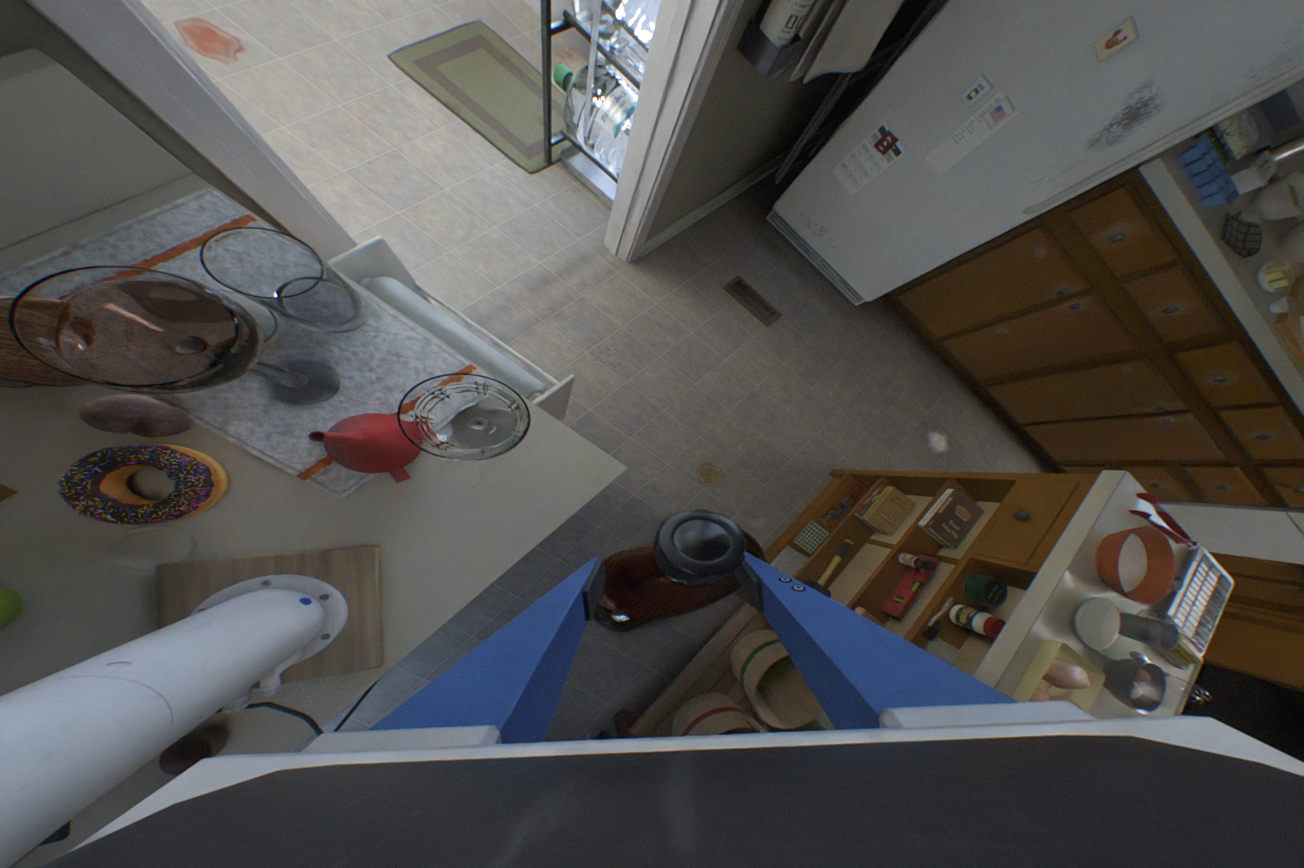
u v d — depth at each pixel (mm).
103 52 263
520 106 1335
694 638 1450
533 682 64
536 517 429
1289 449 1343
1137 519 820
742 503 1545
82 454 317
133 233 331
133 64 276
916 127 1046
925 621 849
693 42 696
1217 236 1009
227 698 247
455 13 1287
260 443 352
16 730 163
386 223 1191
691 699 1290
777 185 1645
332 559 359
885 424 1812
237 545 346
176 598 324
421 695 60
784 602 87
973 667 834
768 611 100
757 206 1640
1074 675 672
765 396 1605
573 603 96
